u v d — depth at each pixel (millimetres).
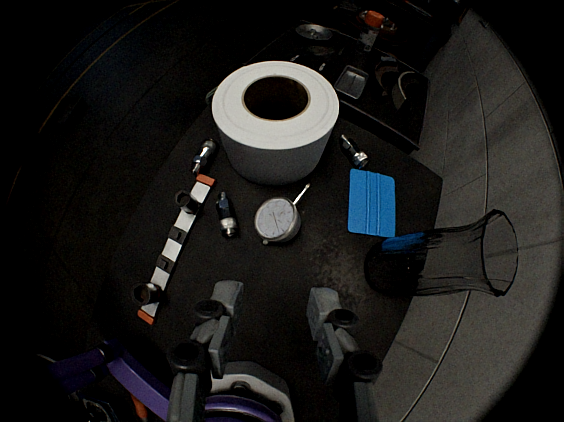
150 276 281
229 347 75
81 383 106
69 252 1171
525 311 134
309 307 102
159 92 1541
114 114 1479
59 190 1281
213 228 303
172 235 279
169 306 273
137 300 228
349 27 797
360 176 329
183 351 53
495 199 288
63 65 1813
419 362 289
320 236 309
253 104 280
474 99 442
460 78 565
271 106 305
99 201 1286
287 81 252
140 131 1437
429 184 341
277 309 282
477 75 429
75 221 1234
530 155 198
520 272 174
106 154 1380
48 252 1141
